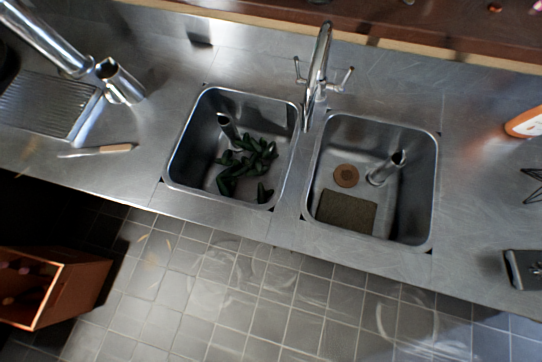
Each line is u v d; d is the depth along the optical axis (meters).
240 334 1.297
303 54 0.724
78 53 0.746
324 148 0.893
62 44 0.691
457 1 0.544
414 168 0.750
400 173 0.848
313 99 0.426
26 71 0.759
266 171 0.873
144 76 0.756
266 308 1.333
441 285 0.538
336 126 0.757
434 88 0.705
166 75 0.754
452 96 0.694
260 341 1.283
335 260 0.562
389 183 0.861
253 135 0.941
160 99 0.725
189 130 0.713
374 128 0.714
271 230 0.589
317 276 1.377
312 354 1.256
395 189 0.844
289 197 0.614
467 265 0.549
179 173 0.712
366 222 0.792
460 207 0.592
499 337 1.252
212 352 1.275
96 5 0.761
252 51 0.770
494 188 0.604
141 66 0.769
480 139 0.648
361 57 0.677
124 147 0.667
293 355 1.258
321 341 1.273
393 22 0.530
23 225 1.270
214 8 0.610
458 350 1.239
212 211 0.610
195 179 0.820
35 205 1.304
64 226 1.489
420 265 0.552
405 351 1.245
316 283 1.365
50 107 0.725
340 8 0.549
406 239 0.672
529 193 0.597
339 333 1.282
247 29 0.691
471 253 0.557
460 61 0.612
